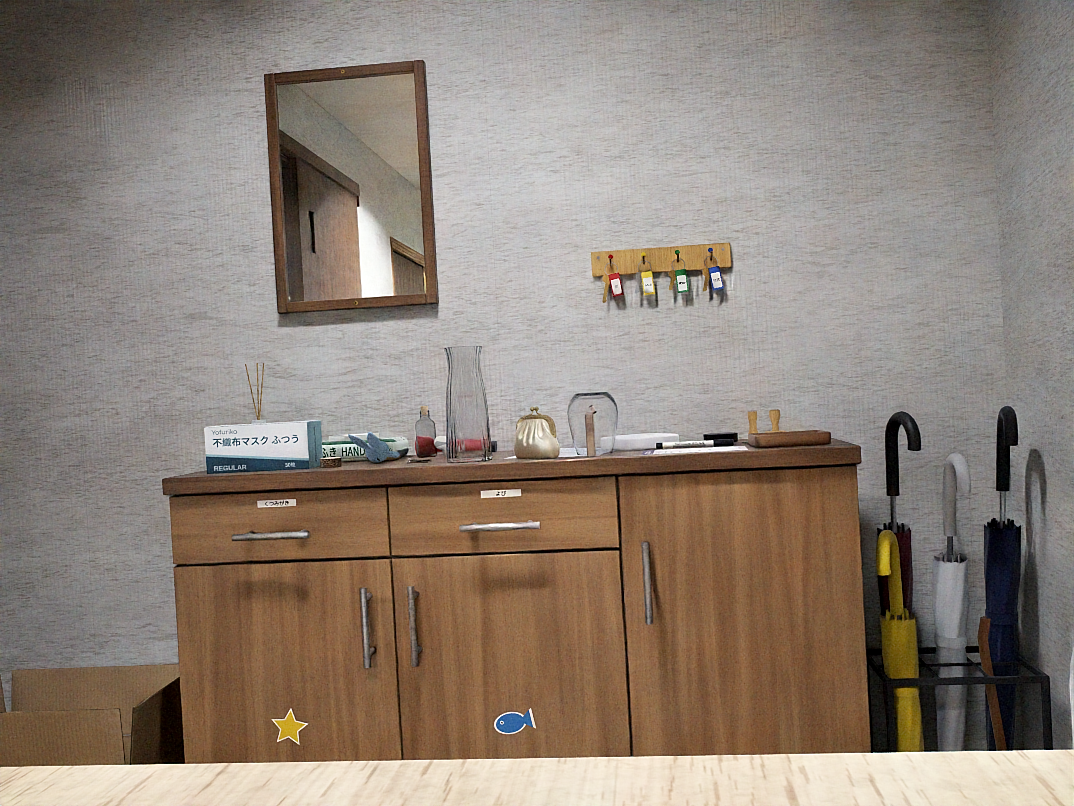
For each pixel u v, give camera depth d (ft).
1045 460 6.087
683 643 5.763
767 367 6.844
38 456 7.402
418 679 5.928
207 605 6.054
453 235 7.051
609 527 5.794
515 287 7.013
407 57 7.061
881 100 6.733
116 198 7.302
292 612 6.000
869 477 6.788
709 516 5.734
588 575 5.812
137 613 7.346
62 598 7.404
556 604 5.835
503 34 6.988
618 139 6.919
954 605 6.249
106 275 7.321
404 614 5.929
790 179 6.805
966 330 6.705
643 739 5.797
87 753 6.226
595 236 6.948
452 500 5.887
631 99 6.905
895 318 6.751
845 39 6.750
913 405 6.749
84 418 7.360
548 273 6.987
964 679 5.913
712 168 6.857
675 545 5.757
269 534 5.860
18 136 7.371
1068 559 5.825
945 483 6.279
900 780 0.573
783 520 5.692
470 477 5.833
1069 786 0.553
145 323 7.297
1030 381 6.258
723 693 5.745
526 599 5.852
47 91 7.342
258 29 7.169
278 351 7.198
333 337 7.154
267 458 6.192
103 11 7.286
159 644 7.333
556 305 6.985
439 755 5.924
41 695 7.258
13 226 7.389
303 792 0.603
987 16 6.653
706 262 6.834
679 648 5.766
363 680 5.963
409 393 7.105
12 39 7.362
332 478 5.919
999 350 6.685
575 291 6.970
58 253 7.356
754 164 6.828
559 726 5.846
